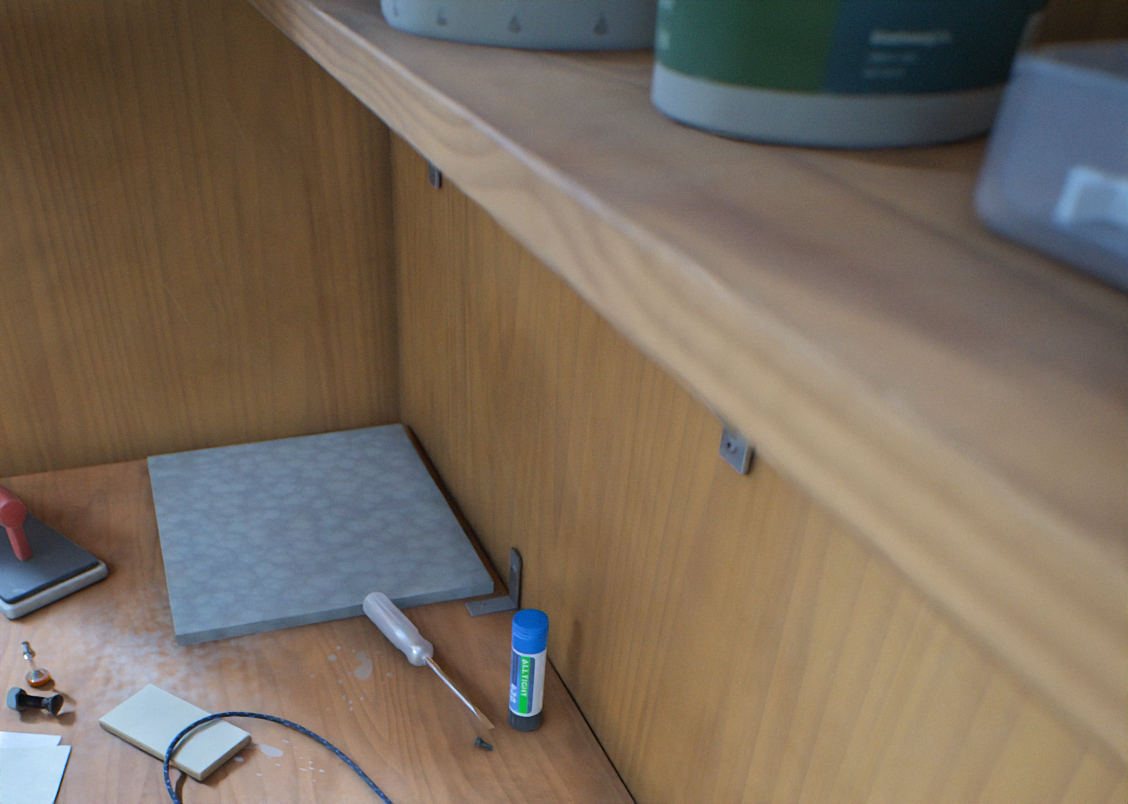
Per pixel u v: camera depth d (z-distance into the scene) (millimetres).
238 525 946
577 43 311
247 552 911
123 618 857
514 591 858
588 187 195
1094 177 166
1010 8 202
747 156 213
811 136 216
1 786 705
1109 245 168
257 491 993
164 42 867
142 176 929
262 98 915
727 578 513
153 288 996
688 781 608
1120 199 162
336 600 854
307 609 845
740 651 515
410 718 760
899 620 391
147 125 904
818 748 464
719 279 156
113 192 931
